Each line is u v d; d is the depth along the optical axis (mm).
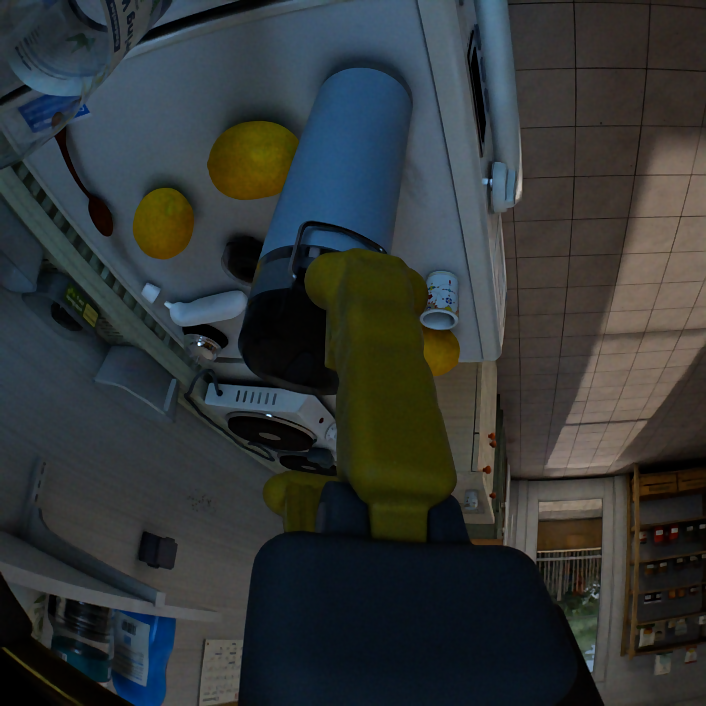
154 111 464
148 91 443
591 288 2063
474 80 456
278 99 448
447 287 614
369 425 90
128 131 486
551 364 2619
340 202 307
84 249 669
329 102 371
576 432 3432
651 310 2151
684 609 3372
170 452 976
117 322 734
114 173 540
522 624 60
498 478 2660
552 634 58
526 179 1635
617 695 2998
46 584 315
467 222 559
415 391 103
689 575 3572
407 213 556
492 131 630
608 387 2805
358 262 147
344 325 123
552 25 1191
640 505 4144
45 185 561
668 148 1447
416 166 501
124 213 599
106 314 715
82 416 737
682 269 1902
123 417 846
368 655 50
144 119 472
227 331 820
